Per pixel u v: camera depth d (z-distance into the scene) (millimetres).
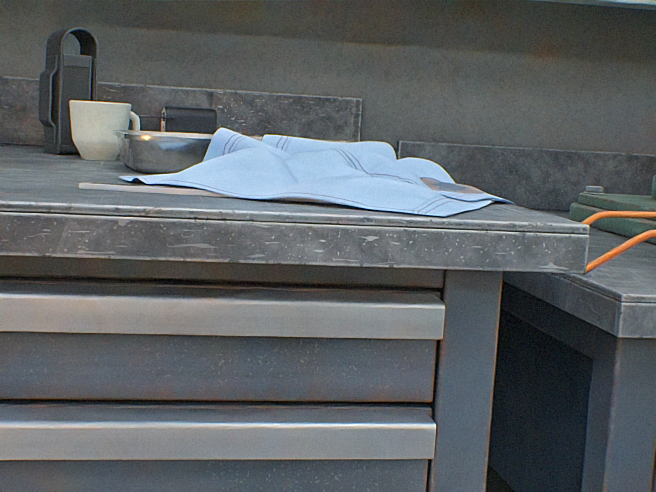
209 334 620
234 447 632
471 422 689
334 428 641
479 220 609
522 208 716
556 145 1349
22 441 609
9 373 632
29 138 1219
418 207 627
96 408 642
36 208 563
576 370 922
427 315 642
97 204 570
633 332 690
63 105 1041
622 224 1056
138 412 639
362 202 633
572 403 928
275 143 849
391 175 766
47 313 601
